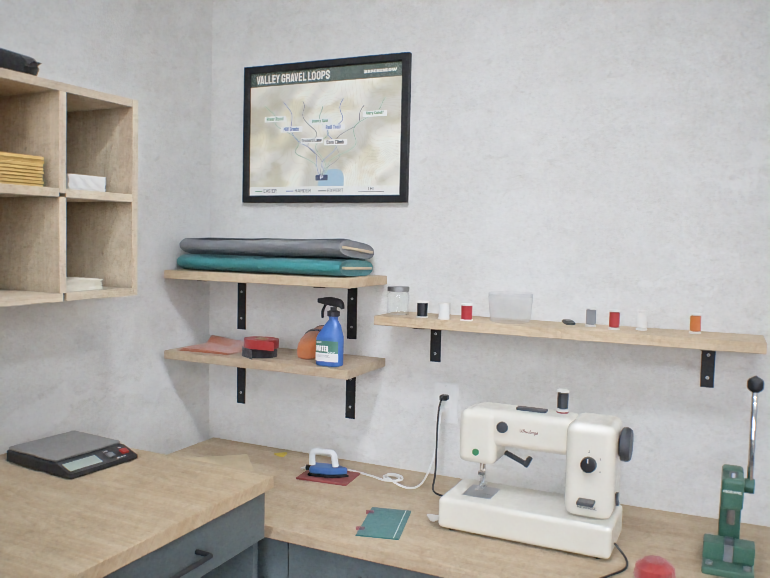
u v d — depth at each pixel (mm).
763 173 1710
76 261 1808
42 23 1769
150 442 2185
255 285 2329
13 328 1740
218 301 2394
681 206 1790
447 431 2078
